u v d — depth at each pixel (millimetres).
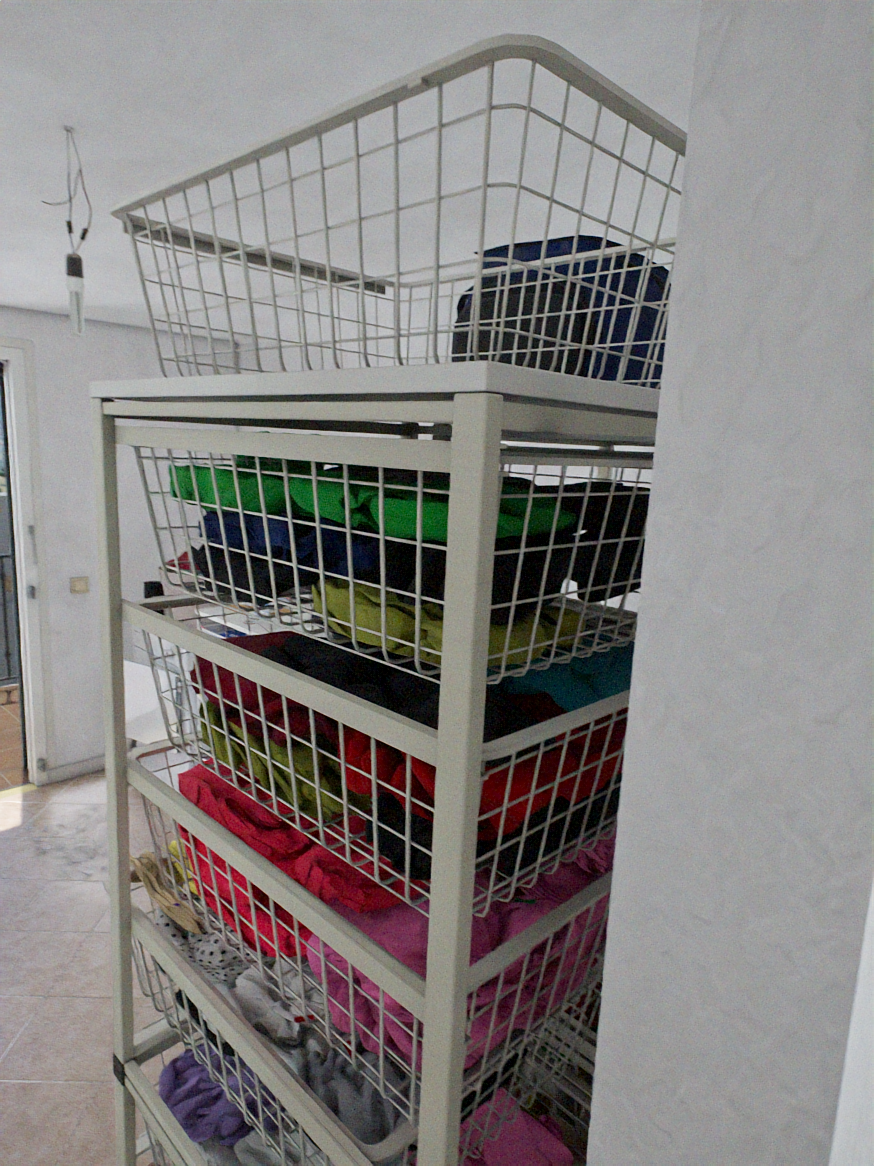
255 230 2583
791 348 264
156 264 715
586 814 630
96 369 3727
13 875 3094
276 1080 660
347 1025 685
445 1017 471
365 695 606
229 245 834
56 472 3674
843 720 264
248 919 794
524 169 2187
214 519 718
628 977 340
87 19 1482
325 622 603
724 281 278
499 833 534
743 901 297
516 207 432
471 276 924
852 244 248
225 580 737
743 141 268
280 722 716
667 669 310
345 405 482
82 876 3105
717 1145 317
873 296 245
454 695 436
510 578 527
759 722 285
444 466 441
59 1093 2107
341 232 2626
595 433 480
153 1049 924
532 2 1471
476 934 654
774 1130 299
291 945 786
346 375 477
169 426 4035
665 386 298
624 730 683
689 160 283
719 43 271
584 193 467
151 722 3693
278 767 728
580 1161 1087
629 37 1592
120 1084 901
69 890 3009
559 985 726
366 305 3303
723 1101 313
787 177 259
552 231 2476
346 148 2023
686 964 318
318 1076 705
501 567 520
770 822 286
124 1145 913
